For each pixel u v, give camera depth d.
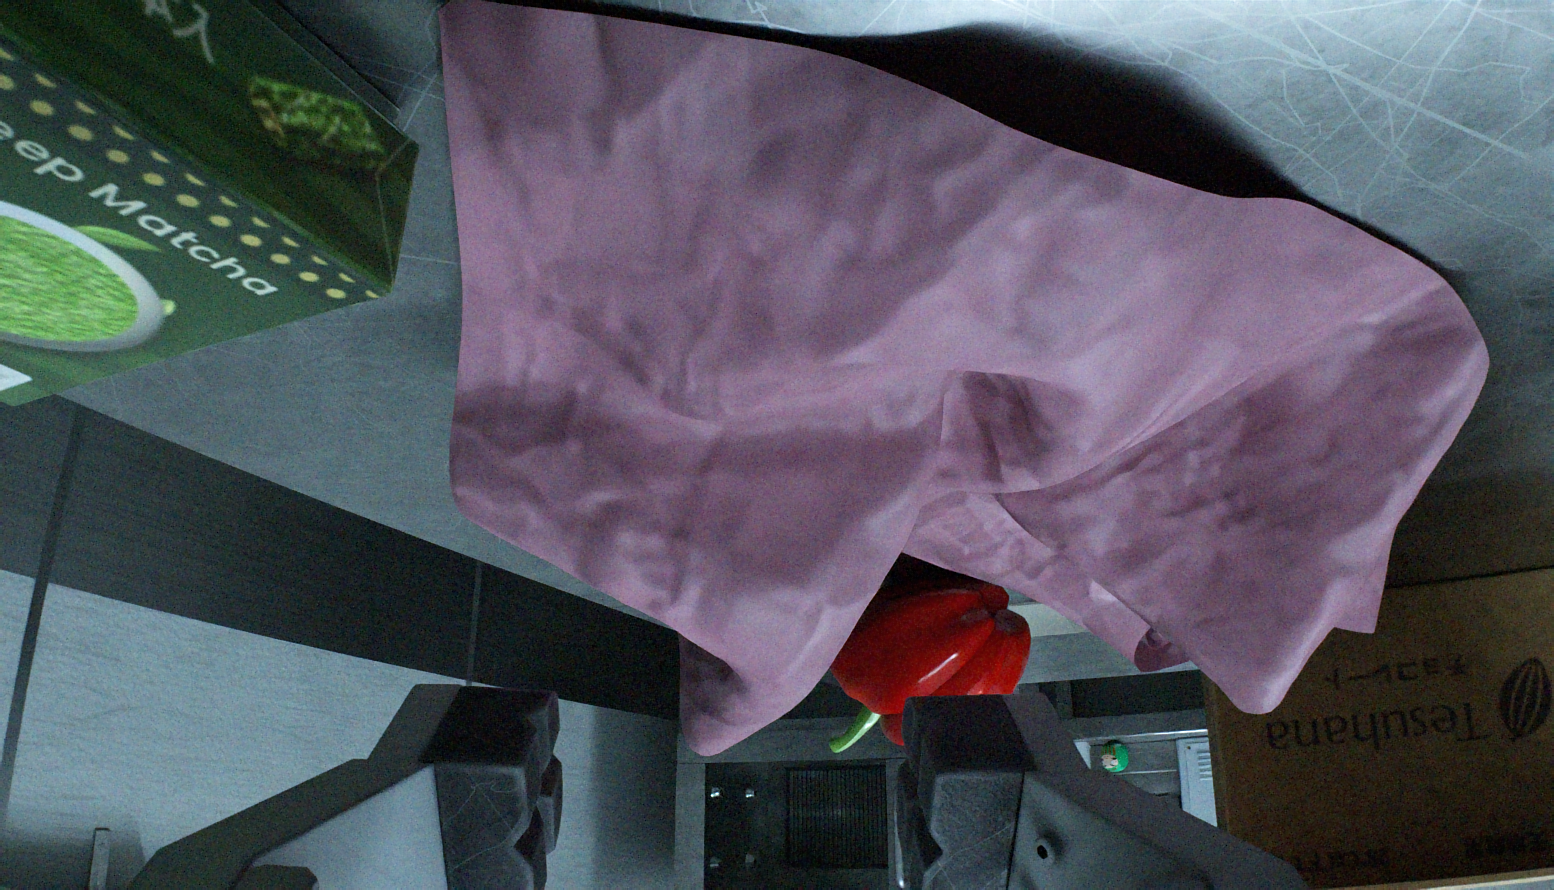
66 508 1.210
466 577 1.974
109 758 1.206
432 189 0.185
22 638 1.123
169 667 1.321
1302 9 0.139
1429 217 0.189
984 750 0.090
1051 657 0.744
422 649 1.821
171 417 0.293
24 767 1.092
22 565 1.139
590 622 2.370
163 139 0.114
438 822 0.086
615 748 2.383
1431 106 0.157
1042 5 0.141
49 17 0.100
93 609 1.225
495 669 2.011
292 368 0.260
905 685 0.441
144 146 0.114
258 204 0.128
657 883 2.455
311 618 1.585
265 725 1.460
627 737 2.442
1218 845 0.073
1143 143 0.171
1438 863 0.474
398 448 0.318
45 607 1.160
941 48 0.150
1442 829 0.480
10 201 0.123
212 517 1.433
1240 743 0.540
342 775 0.081
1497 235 0.193
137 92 0.111
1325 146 0.169
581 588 0.511
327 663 1.601
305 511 1.609
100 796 1.182
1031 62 0.153
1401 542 0.438
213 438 0.310
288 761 1.488
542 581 0.497
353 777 0.081
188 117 0.118
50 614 1.165
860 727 0.492
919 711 0.097
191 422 0.297
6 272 0.141
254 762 1.427
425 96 0.160
